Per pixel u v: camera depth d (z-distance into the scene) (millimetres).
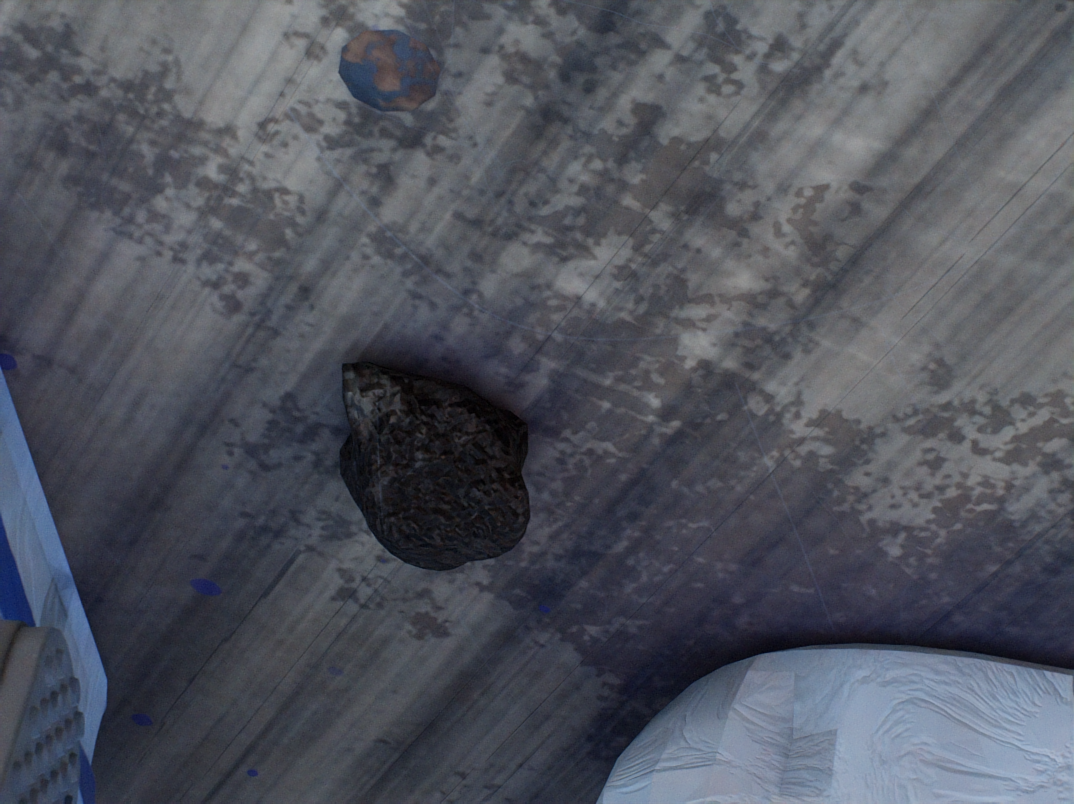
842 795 407
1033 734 417
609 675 450
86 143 372
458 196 371
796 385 391
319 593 443
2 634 229
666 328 385
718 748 409
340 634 451
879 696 420
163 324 398
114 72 362
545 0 343
